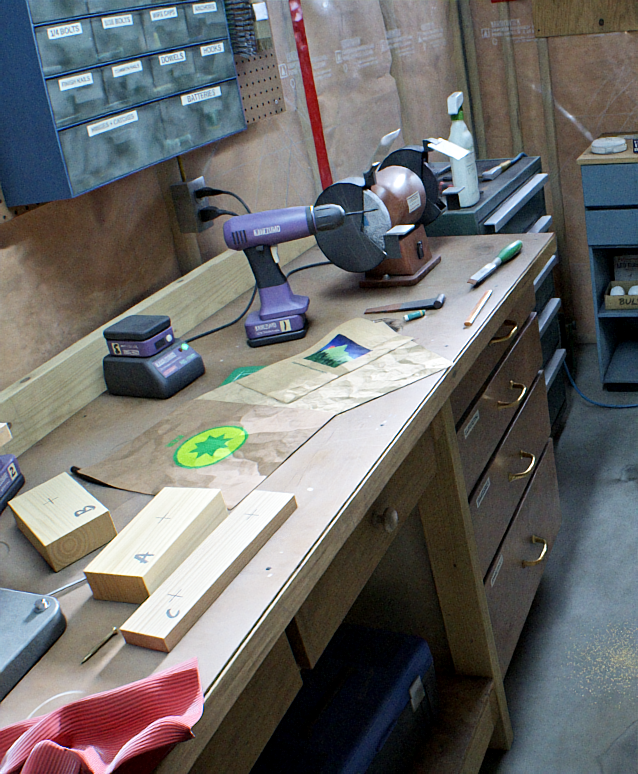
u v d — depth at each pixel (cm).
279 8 198.2
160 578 86.3
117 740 67.4
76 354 130.4
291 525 97.3
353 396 127.0
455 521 152.4
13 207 117.3
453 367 136.4
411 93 277.4
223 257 172.3
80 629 81.6
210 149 175.3
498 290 165.3
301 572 90.9
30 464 115.1
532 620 215.6
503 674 180.8
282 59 202.2
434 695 157.3
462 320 152.4
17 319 123.9
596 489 268.2
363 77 244.4
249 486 105.6
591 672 197.9
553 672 198.7
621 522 251.3
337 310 162.8
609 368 332.0
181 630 80.1
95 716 66.5
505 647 182.3
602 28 311.2
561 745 178.9
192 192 161.2
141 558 86.1
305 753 129.6
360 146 243.6
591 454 287.6
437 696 158.7
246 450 113.2
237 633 80.6
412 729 149.1
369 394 127.1
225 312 168.1
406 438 118.7
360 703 139.4
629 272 335.3
